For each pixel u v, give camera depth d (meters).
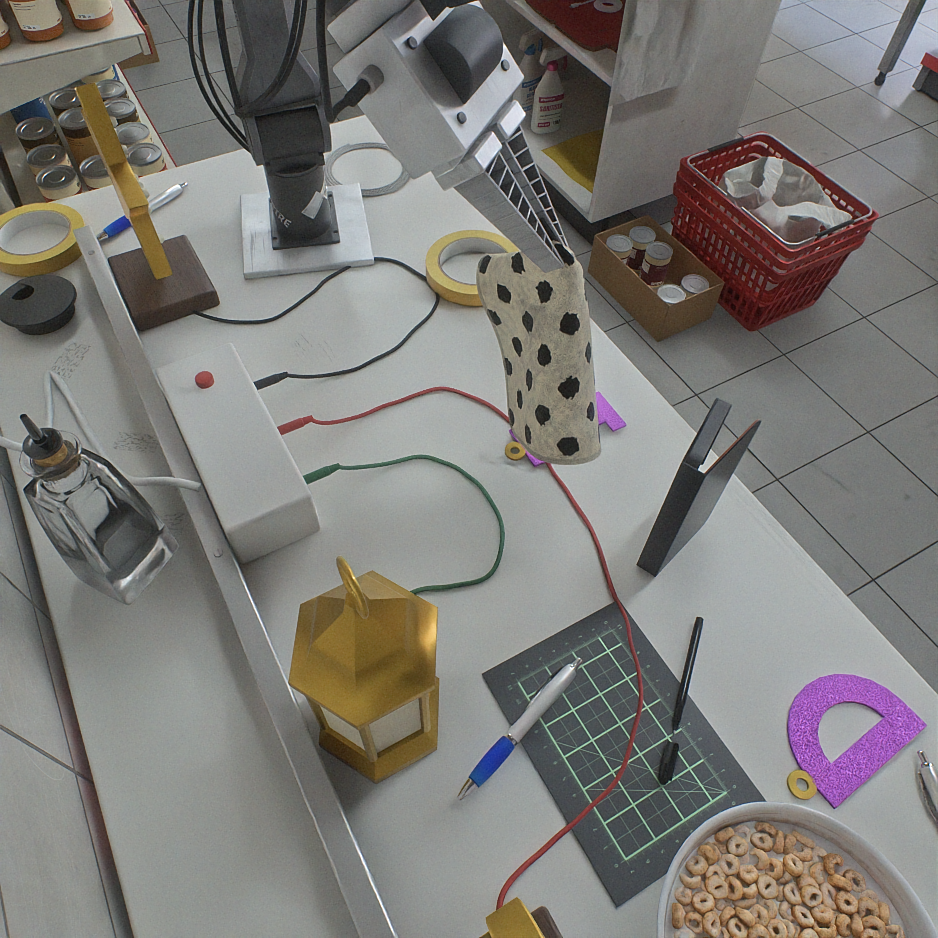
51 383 0.759
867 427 1.896
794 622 0.623
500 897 0.500
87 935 0.450
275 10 0.697
